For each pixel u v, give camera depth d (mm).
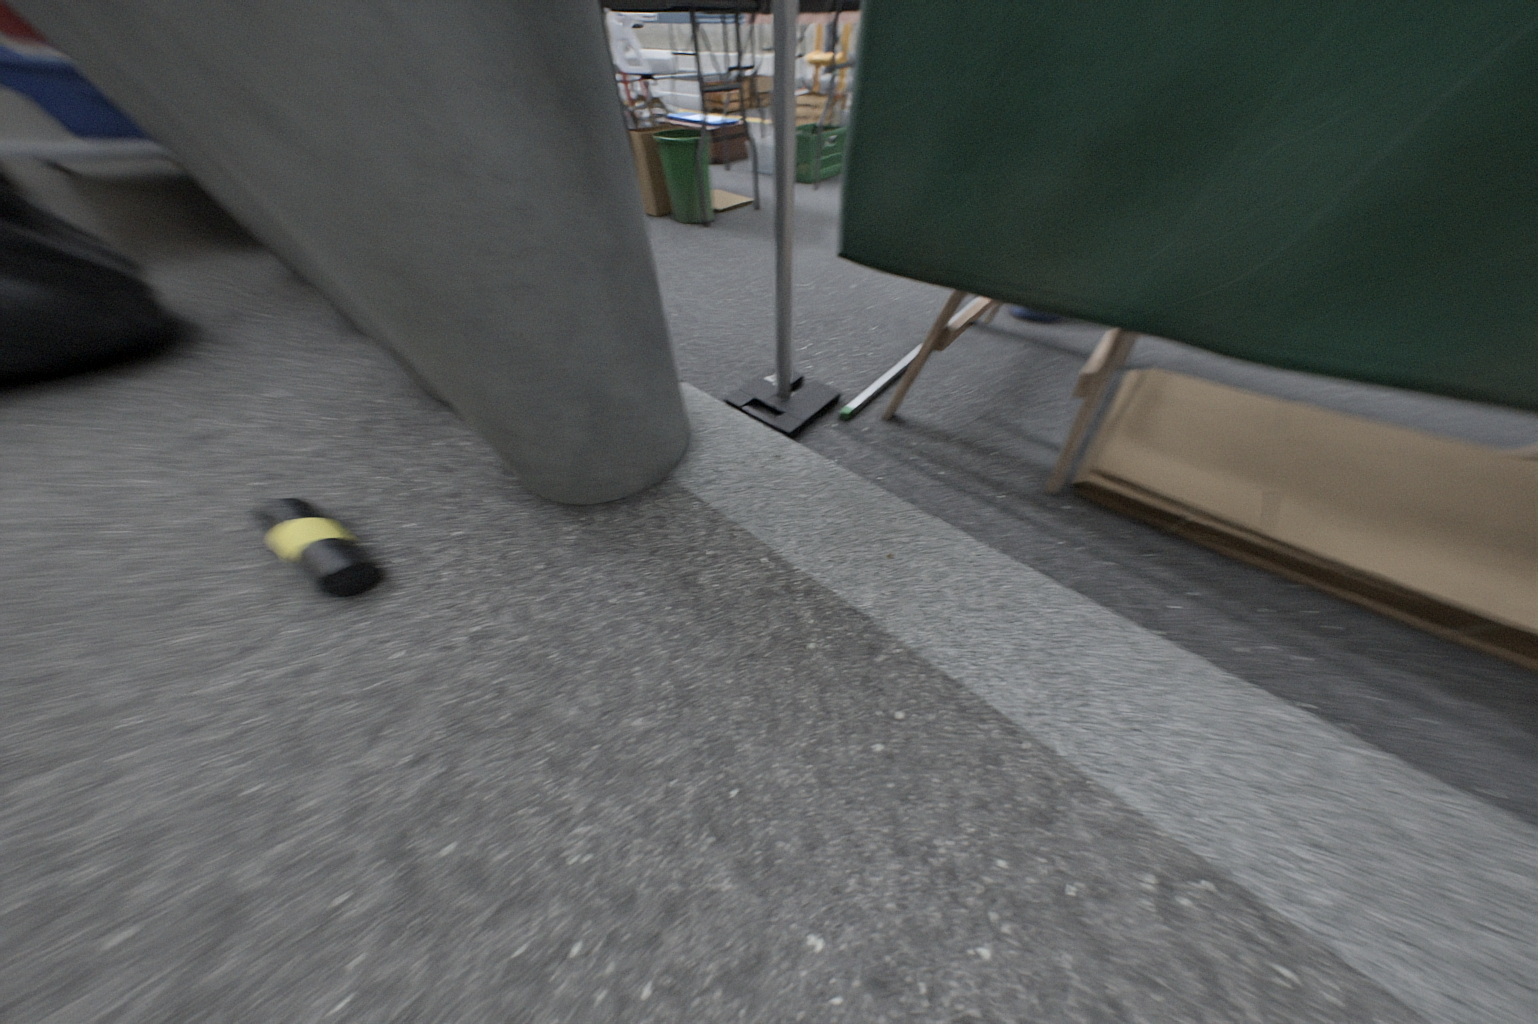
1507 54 286
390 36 247
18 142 1001
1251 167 360
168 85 265
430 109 270
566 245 357
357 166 279
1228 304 408
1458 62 295
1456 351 359
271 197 307
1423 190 322
